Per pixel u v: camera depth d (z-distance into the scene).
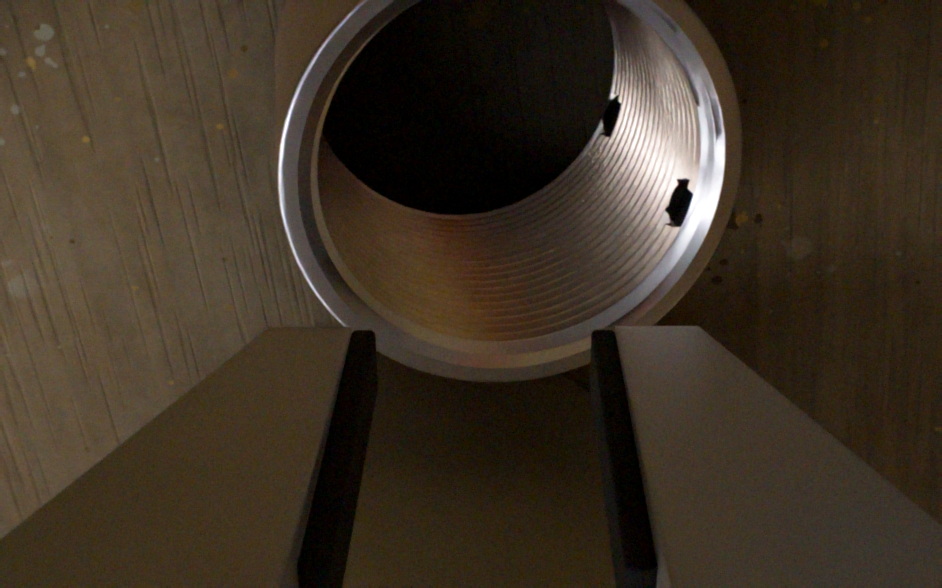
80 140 0.184
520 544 0.154
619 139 0.183
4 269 0.191
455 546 0.153
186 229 0.193
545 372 0.157
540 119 0.193
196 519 0.077
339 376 0.097
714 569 0.072
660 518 0.077
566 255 0.175
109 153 0.186
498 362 0.156
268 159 0.190
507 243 0.185
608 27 0.188
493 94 0.190
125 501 0.080
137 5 0.177
